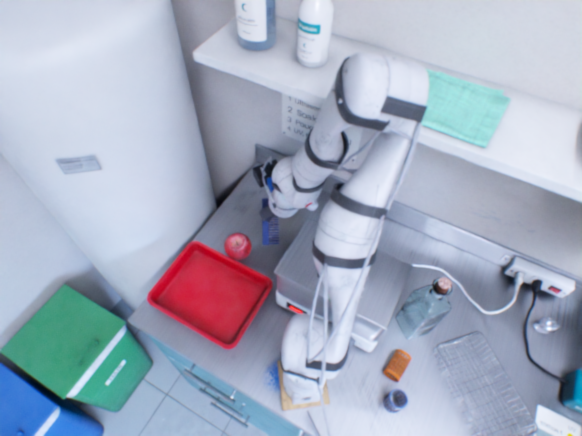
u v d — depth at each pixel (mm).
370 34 806
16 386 1262
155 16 758
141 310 1012
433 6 708
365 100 456
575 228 901
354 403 892
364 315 811
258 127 1200
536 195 889
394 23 766
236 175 1467
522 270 1024
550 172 619
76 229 1067
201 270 1077
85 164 841
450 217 1075
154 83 816
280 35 836
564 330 997
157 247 1172
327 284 580
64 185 892
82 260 1618
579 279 993
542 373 935
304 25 705
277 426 1177
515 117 694
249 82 1079
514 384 920
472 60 743
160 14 772
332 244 548
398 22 760
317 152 604
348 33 829
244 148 1316
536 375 932
